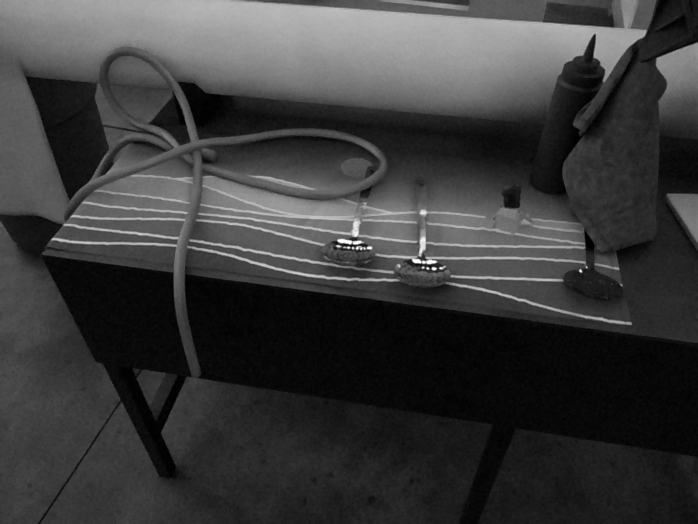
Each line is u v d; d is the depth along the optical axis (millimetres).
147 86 898
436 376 715
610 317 619
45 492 1081
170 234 714
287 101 961
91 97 1392
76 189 1457
